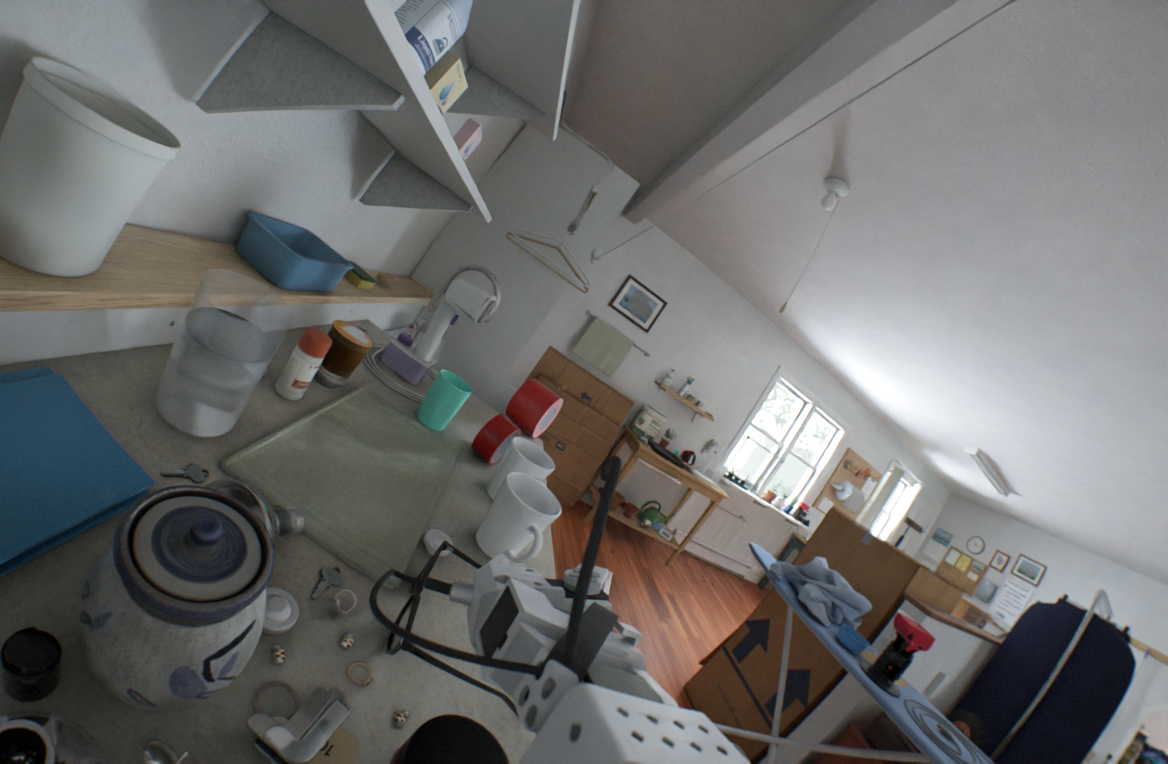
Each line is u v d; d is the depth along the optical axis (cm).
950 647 83.1
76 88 16.5
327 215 73.5
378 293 92.1
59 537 10.2
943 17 56.7
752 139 115.7
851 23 59.8
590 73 172.9
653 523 280.1
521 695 8.3
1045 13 38.9
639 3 114.8
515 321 157.5
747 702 106.6
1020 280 94.7
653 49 133.2
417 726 17.1
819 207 153.1
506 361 157.0
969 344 145.0
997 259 97.6
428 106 35.6
